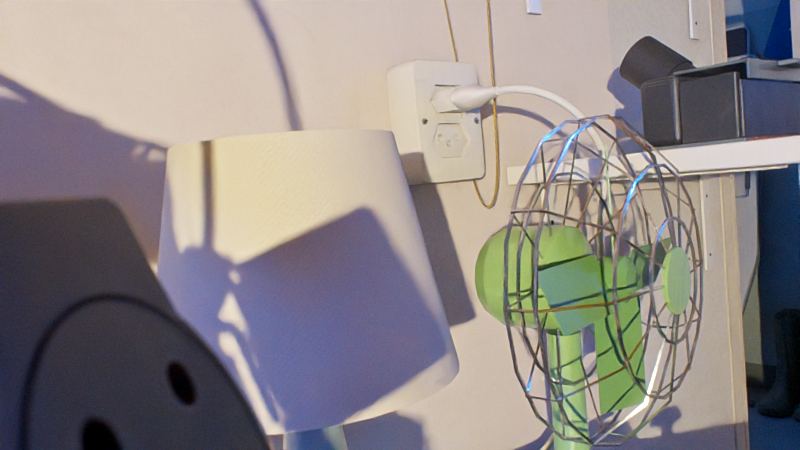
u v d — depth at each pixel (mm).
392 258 315
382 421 534
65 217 84
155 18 418
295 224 295
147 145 414
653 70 590
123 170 405
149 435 79
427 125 523
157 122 418
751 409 2466
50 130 379
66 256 80
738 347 959
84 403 70
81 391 71
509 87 487
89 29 393
